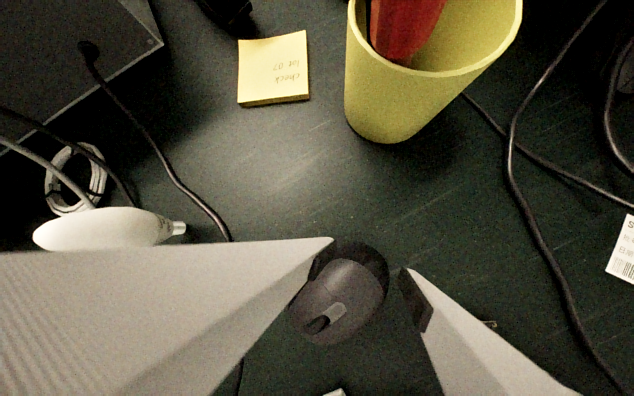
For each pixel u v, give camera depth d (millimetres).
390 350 156
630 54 134
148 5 218
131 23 182
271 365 167
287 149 188
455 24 119
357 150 179
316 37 199
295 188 183
